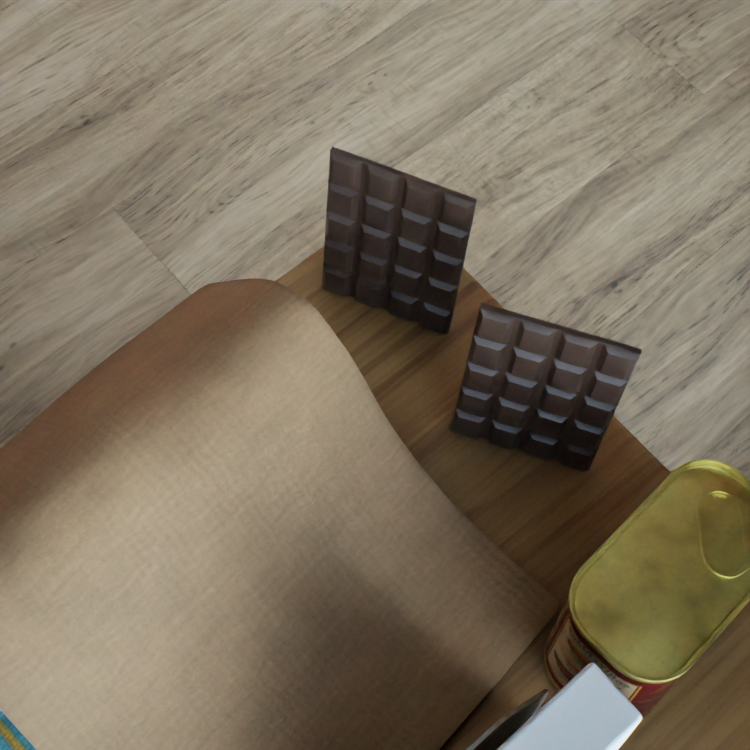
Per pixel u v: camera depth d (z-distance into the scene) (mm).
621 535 623
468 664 669
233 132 2114
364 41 2214
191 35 2204
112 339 1931
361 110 2146
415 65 2195
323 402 668
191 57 2182
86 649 614
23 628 605
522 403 684
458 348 757
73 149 2086
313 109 2143
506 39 2230
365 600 672
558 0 2275
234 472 638
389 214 691
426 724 654
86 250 2000
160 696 629
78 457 631
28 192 2044
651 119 2163
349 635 665
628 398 1922
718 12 2278
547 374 661
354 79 2175
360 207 699
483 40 2226
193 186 2062
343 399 675
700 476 639
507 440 720
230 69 2174
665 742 658
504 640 675
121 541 618
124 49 2184
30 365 1905
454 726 654
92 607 614
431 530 693
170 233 2020
